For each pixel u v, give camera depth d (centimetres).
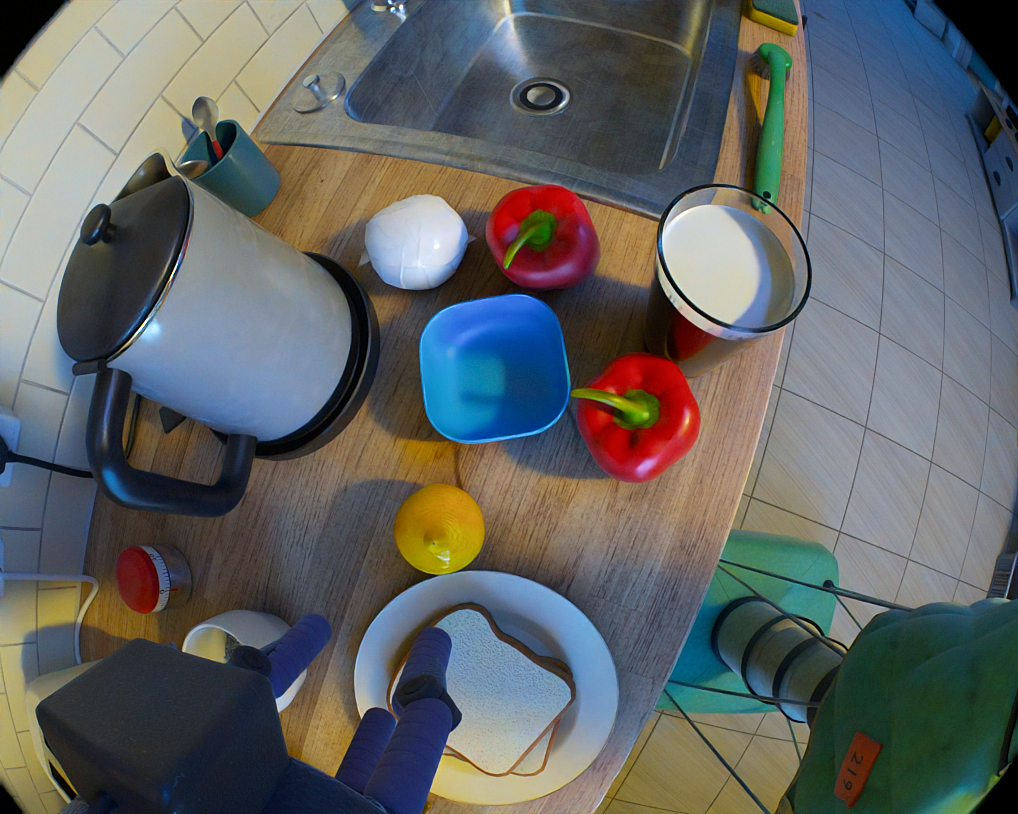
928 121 125.6
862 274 123.5
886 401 117.9
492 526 37.8
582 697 33.7
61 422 36.7
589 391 30.0
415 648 16.5
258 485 40.7
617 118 59.8
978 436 110.3
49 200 25.9
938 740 17.8
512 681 32.6
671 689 99.9
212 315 23.7
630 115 59.7
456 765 34.3
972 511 107.6
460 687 33.0
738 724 111.8
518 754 31.4
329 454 40.2
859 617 110.8
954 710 17.9
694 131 40.0
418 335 40.6
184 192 20.4
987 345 112.8
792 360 123.6
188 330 22.8
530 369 38.3
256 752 5.9
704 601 101.9
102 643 41.2
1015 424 106.9
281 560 39.5
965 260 117.5
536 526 37.4
